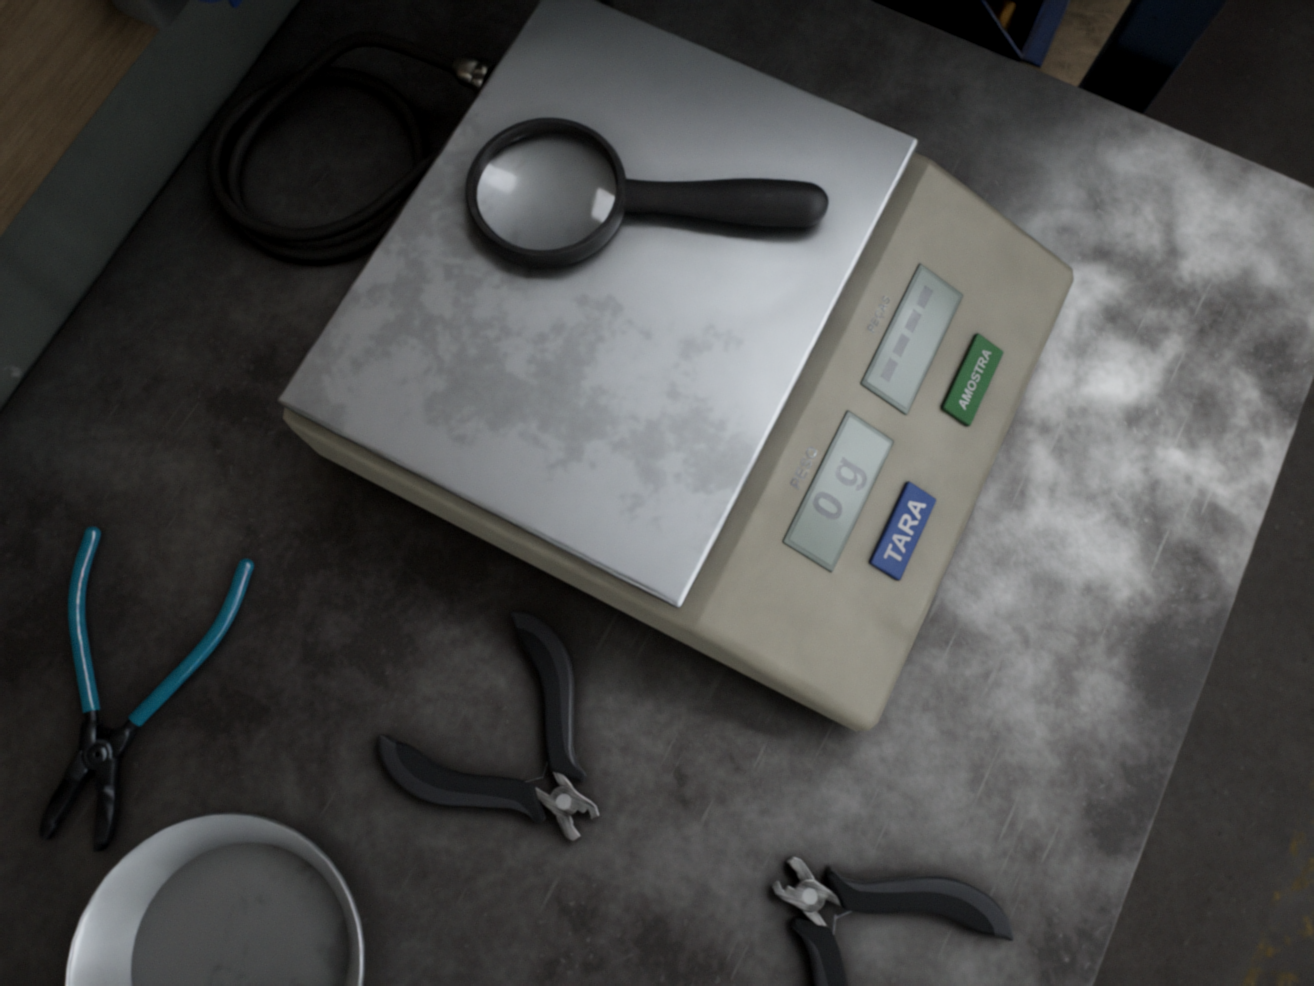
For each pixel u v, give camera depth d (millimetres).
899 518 512
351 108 641
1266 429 579
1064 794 525
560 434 485
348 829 522
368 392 492
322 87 645
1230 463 573
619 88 538
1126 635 547
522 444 484
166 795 527
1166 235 613
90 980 482
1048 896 511
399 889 514
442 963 505
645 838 520
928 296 532
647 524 473
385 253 512
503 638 549
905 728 535
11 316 567
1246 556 558
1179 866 1357
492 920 510
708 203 502
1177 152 629
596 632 549
